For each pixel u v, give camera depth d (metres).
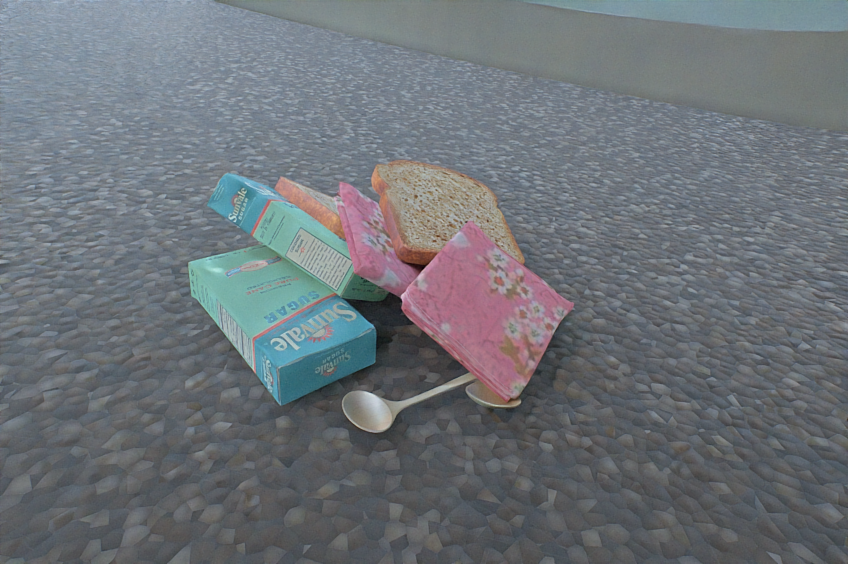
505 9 1.561
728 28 1.287
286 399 0.439
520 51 1.579
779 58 1.258
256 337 0.447
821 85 1.238
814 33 1.217
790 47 1.243
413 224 0.524
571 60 1.506
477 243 0.509
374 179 0.571
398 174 0.581
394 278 0.470
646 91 1.427
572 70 1.514
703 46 1.324
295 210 0.533
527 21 1.537
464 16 1.640
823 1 1.200
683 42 1.343
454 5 1.646
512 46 1.587
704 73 1.341
